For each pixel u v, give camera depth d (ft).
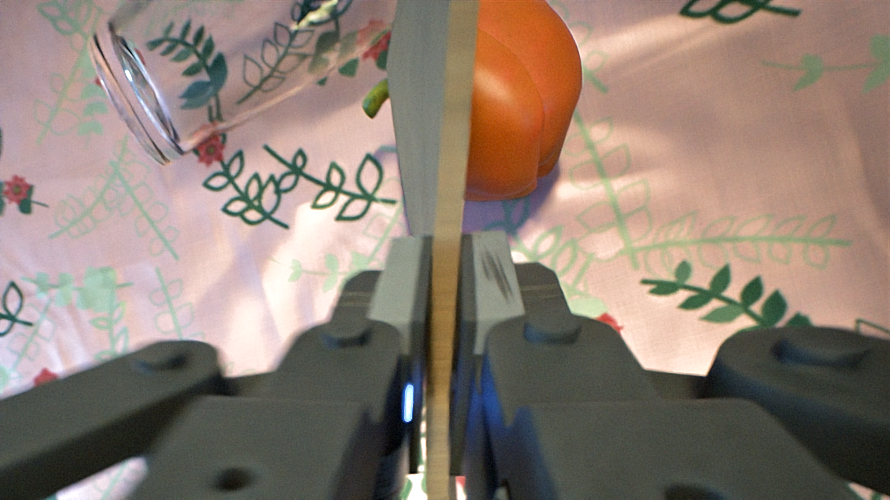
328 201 1.117
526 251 1.006
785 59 0.937
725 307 0.918
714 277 0.926
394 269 0.242
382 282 0.231
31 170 1.312
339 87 1.134
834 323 0.881
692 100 0.964
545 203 1.006
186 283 1.184
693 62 0.970
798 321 0.892
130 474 1.174
